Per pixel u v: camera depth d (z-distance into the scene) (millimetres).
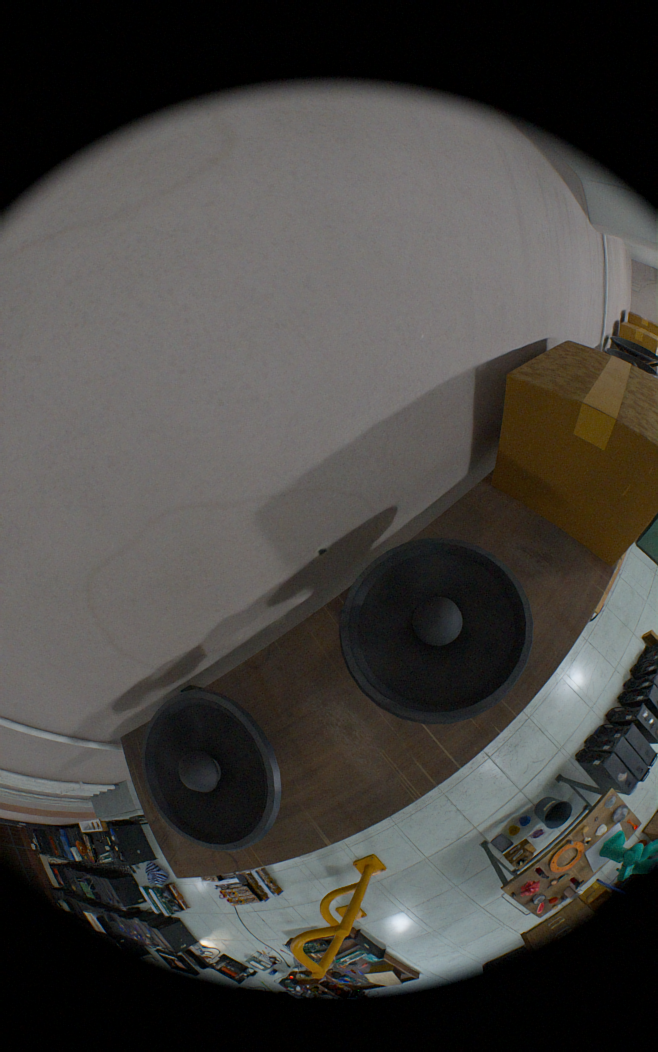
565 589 309
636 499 206
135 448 177
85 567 199
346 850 1295
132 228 65
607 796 500
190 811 200
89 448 152
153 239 81
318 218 120
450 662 261
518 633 240
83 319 93
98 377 127
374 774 251
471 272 212
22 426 103
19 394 89
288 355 201
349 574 472
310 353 209
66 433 133
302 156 62
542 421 288
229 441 223
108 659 274
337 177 89
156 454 191
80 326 95
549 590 318
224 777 237
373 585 337
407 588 328
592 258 258
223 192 74
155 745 262
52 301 67
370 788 240
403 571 339
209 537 271
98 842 941
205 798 216
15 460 111
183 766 216
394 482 387
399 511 441
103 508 185
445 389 326
